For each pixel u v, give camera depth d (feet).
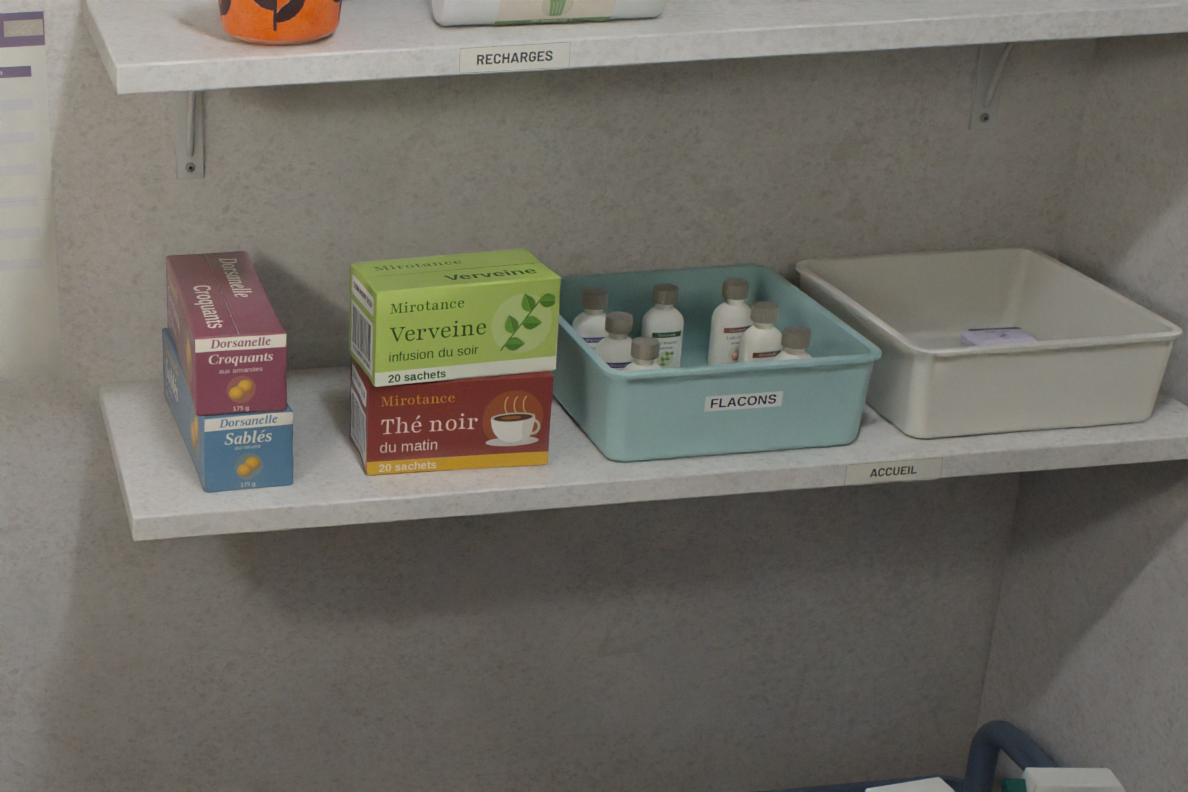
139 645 5.409
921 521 5.518
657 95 4.905
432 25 4.123
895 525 5.514
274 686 5.513
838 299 4.775
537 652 5.561
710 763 5.791
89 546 5.263
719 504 5.423
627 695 5.657
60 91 4.735
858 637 5.660
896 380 4.546
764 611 5.587
